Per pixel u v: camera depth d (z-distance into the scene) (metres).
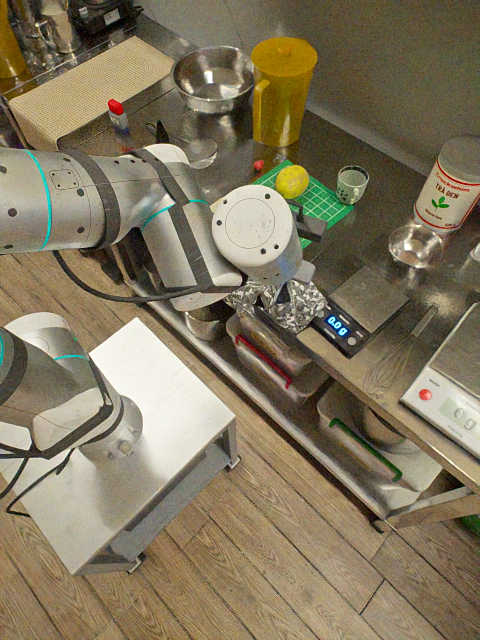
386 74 1.060
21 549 1.445
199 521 1.476
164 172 0.541
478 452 0.775
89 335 1.826
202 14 1.364
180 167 0.563
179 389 1.059
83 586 1.392
